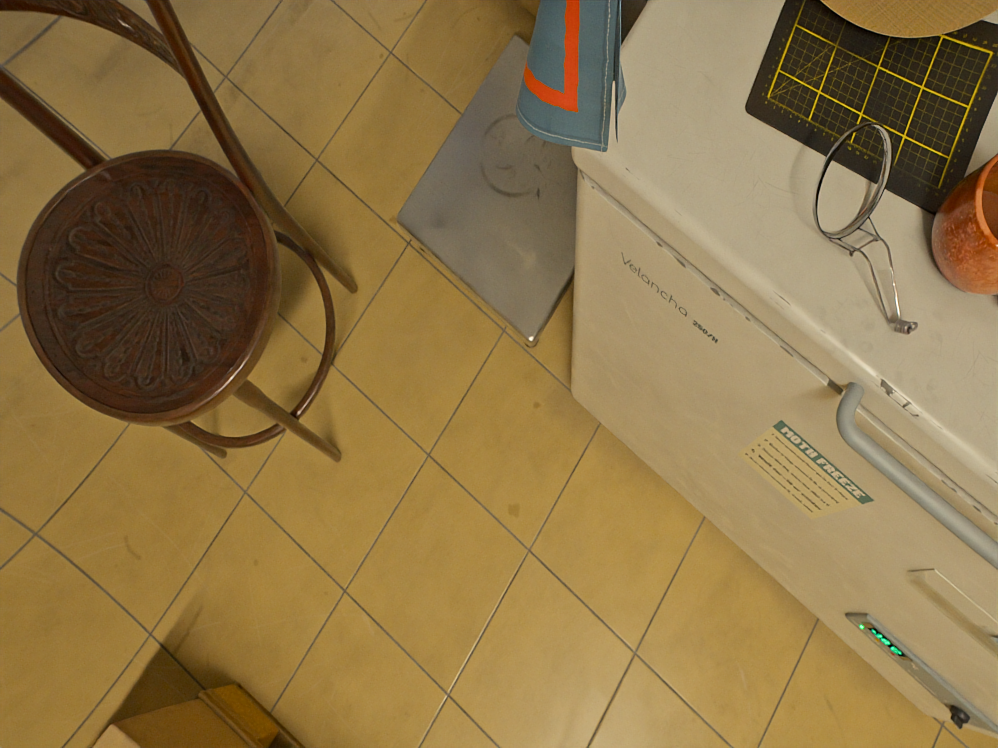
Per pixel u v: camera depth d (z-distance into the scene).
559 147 1.447
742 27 0.649
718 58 0.643
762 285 0.604
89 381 0.987
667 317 0.790
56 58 1.600
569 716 1.342
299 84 1.604
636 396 1.096
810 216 0.613
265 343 1.020
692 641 1.369
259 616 1.378
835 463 0.766
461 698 1.348
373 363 1.478
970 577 0.741
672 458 1.218
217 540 1.406
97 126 1.576
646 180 0.621
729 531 1.318
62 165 1.557
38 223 1.028
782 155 0.624
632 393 1.099
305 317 1.497
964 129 0.625
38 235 1.026
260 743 1.249
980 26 0.643
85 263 1.024
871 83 0.635
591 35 0.378
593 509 1.418
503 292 1.386
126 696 1.351
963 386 0.584
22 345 1.481
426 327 1.493
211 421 1.453
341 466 1.435
